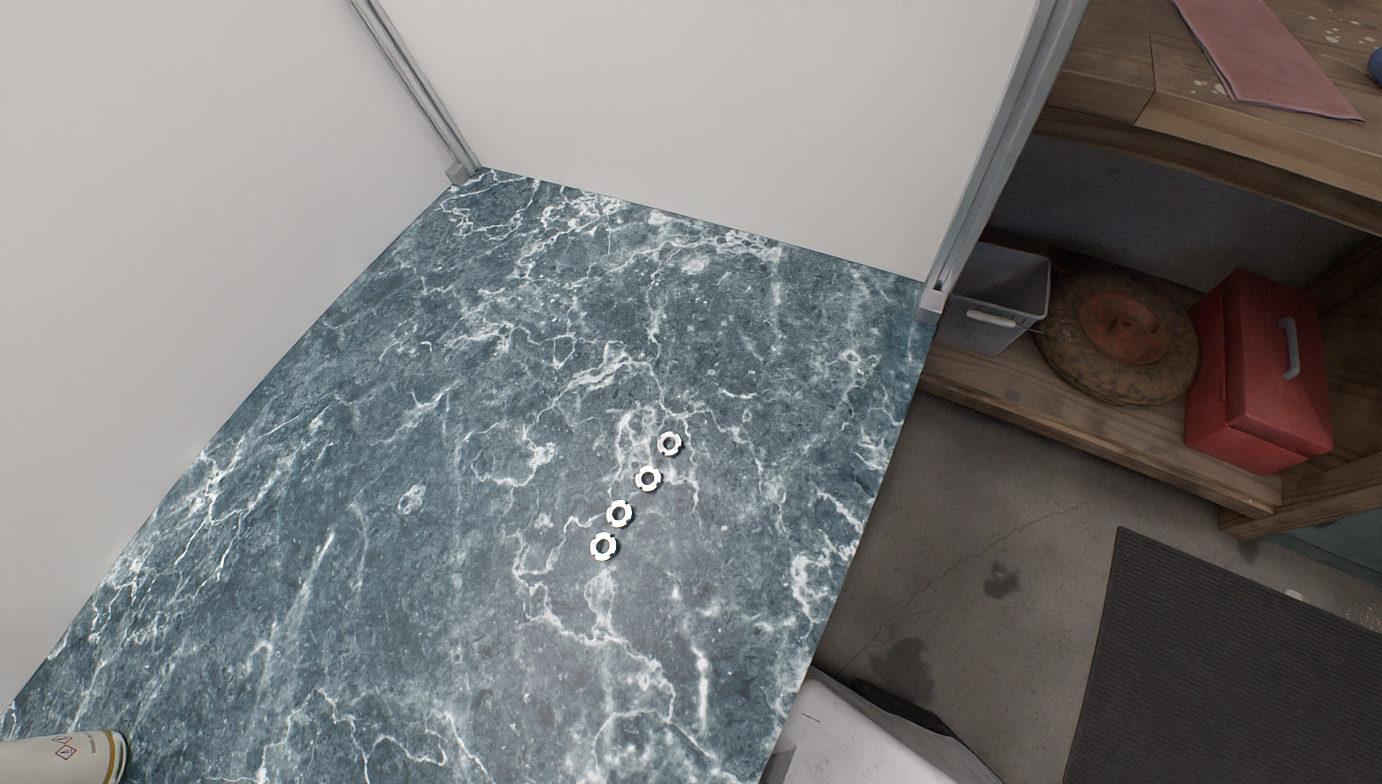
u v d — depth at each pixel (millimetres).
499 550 431
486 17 483
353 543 458
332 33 527
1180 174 866
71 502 439
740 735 327
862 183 437
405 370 568
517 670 374
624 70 461
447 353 570
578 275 599
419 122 678
